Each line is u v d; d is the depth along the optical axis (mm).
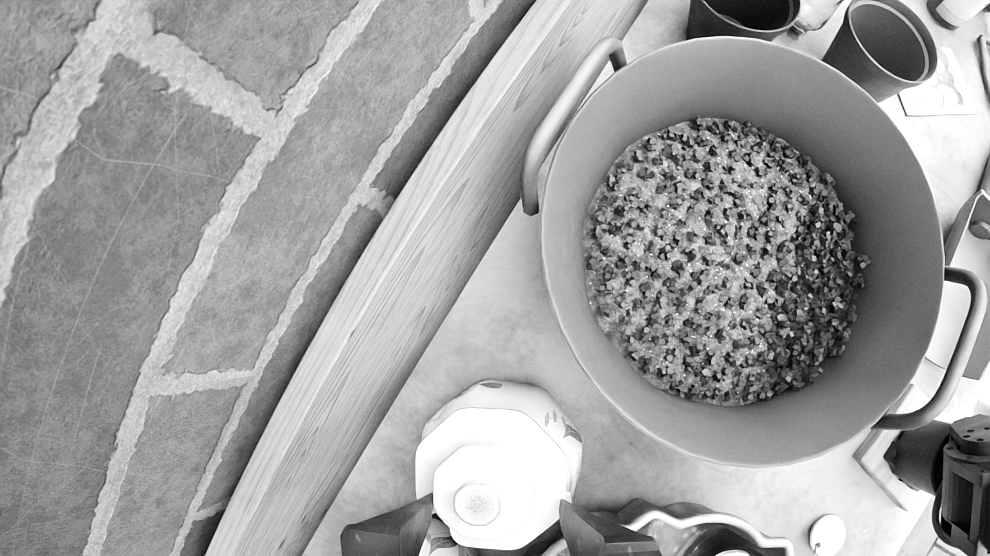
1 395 88
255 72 125
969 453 198
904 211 235
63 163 83
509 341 375
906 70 294
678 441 231
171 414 171
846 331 269
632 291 304
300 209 188
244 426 237
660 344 297
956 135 324
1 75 58
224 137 129
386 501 377
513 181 335
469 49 233
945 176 324
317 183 189
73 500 129
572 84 218
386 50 176
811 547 307
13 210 75
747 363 284
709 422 264
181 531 219
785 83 258
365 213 240
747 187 297
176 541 218
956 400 304
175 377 164
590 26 283
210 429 205
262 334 211
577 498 354
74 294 103
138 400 148
